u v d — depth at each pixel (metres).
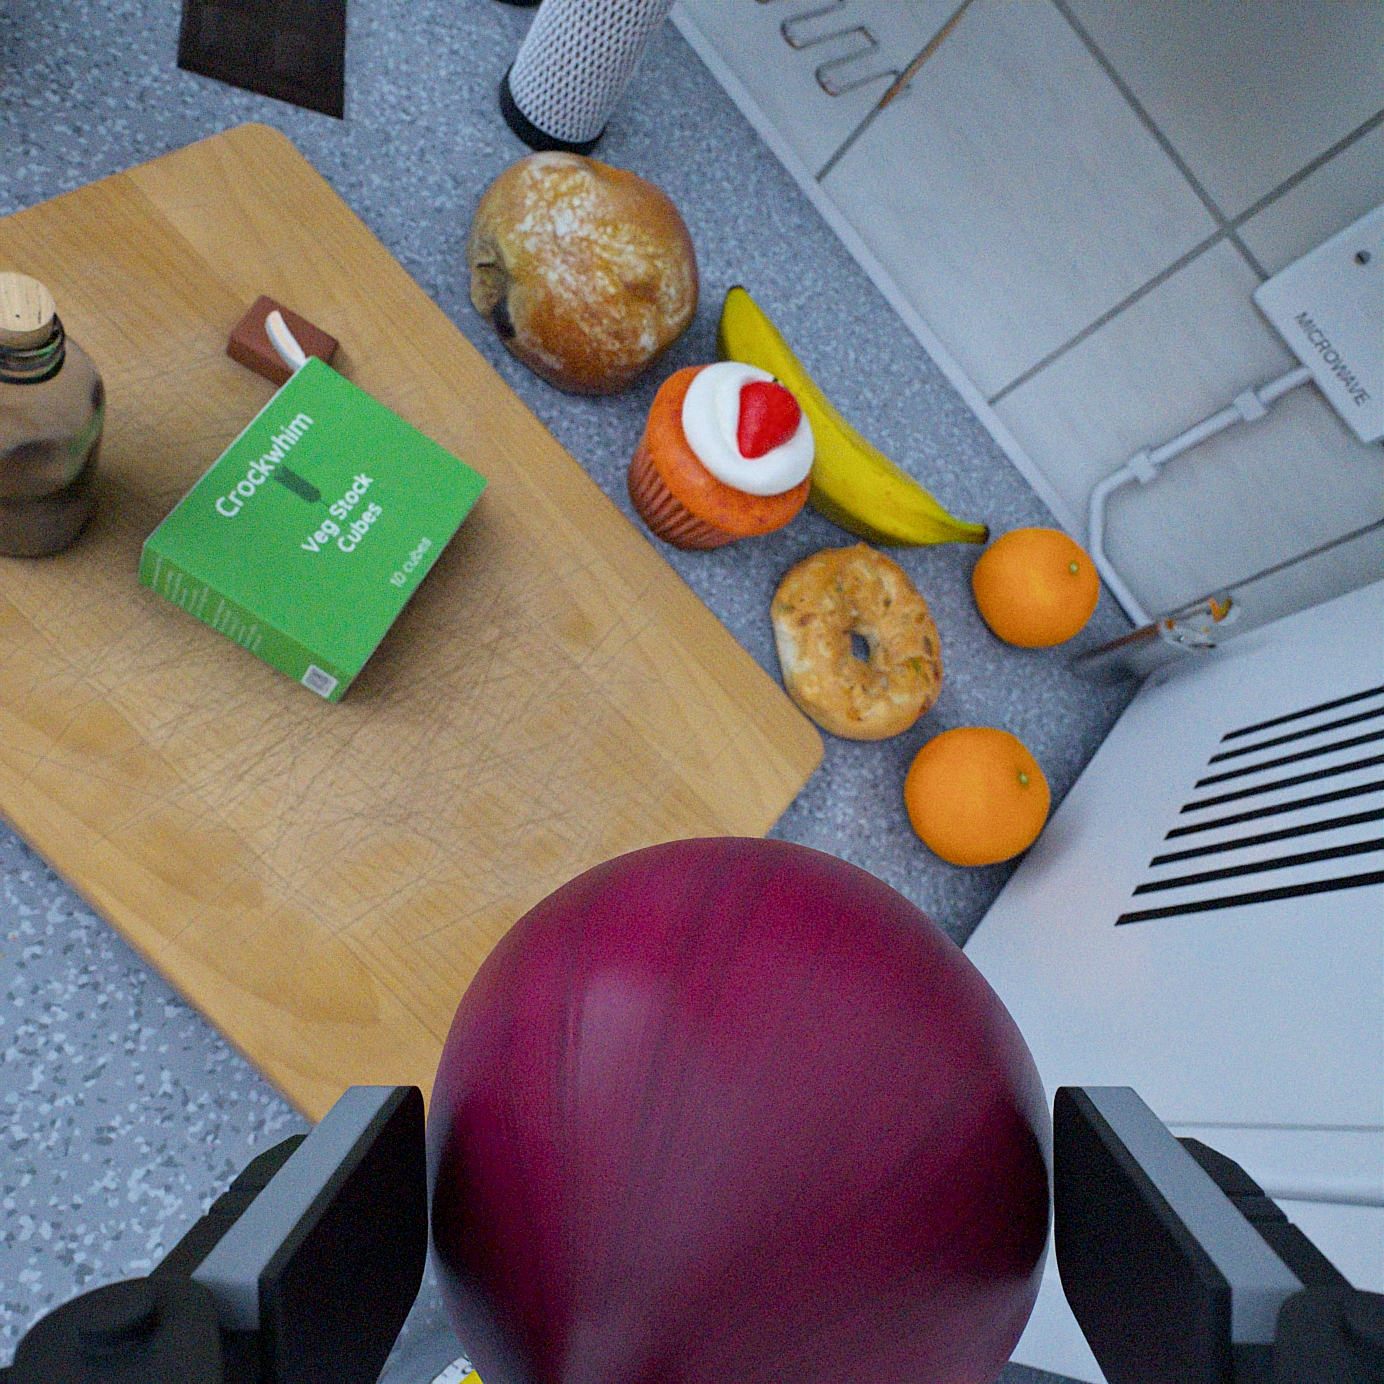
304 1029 0.317
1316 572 0.534
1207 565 0.568
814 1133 0.100
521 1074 0.109
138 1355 0.070
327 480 0.346
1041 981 0.388
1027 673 0.549
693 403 0.417
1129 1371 0.093
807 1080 0.102
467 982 0.344
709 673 0.427
